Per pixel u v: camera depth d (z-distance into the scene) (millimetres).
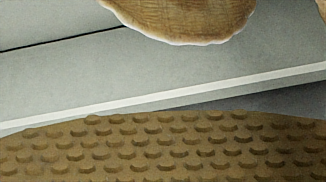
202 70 518
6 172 154
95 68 539
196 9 309
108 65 537
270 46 511
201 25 308
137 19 299
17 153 160
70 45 550
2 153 159
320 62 499
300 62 502
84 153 158
